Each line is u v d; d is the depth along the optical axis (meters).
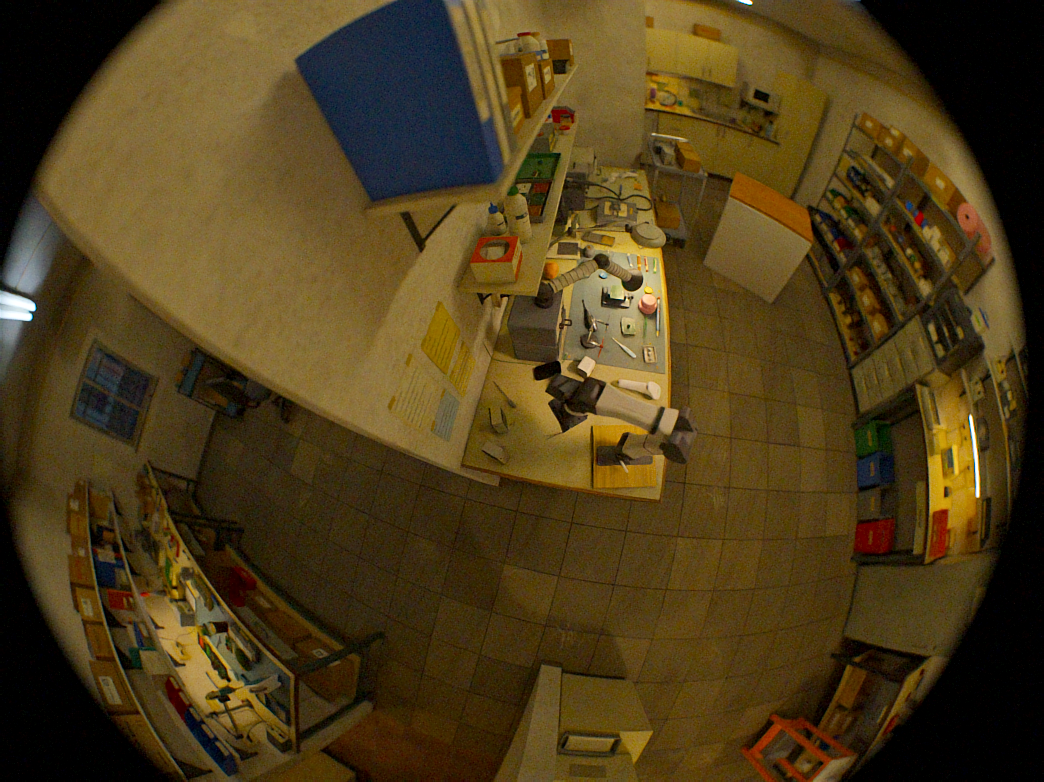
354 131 0.281
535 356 1.132
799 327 1.749
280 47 0.119
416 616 1.468
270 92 0.159
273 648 0.738
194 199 0.146
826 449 1.327
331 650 1.195
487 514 1.696
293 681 0.612
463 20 0.151
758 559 1.209
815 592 0.934
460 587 1.525
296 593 1.598
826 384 1.503
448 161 0.331
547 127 1.117
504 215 0.924
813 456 1.346
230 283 0.231
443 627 1.419
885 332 0.974
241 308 0.255
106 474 0.908
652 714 0.903
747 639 0.982
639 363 1.094
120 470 1.116
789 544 1.172
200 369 1.847
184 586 0.817
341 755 0.825
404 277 0.582
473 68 0.211
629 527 1.511
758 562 1.200
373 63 0.183
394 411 0.627
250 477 2.121
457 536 1.665
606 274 1.291
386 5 0.107
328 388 0.430
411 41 0.160
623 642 1.210
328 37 0.131
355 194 0.386
